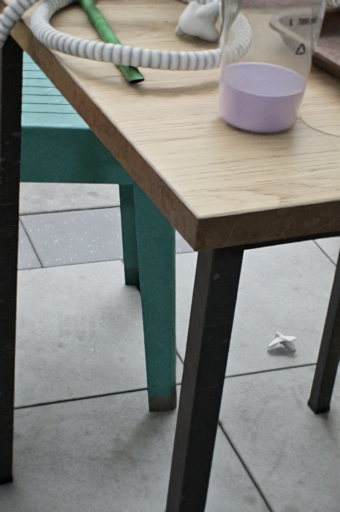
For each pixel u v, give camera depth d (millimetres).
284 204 715
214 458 1576
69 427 1604
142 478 1525
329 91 895
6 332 1358
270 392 1723
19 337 1785
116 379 1713
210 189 723
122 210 1856
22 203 2177
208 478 871
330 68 914
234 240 709
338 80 918
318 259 2097
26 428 1593
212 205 703
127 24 989
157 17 1014
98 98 836
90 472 1526
